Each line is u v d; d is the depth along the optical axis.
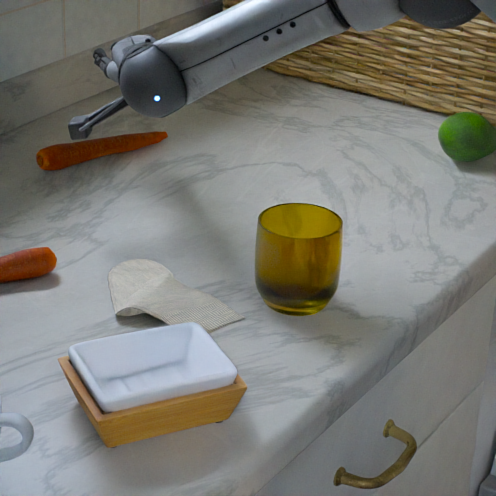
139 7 1.719
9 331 1.138
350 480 1.185
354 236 1.331
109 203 1.382
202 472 0.966
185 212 1.368
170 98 1.222
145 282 1.222
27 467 0.963
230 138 1.558
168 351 1.056
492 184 1.463
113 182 1.431
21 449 0.916
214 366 1.023
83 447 0.988
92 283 1.222
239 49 1.183
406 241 1.325
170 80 1.216
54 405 1.038
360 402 1.190
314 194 1.421
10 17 1.515
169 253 1.283
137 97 1.222
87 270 1.245
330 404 1.070
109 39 1.684
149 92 1.216
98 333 1.140
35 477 0.953
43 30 1.570
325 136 1.575
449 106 1.638
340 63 1.707
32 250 1.217
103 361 1.033
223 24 1.186
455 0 1.097
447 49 1.607
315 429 1.058
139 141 1.505
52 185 1.418
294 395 1.063
